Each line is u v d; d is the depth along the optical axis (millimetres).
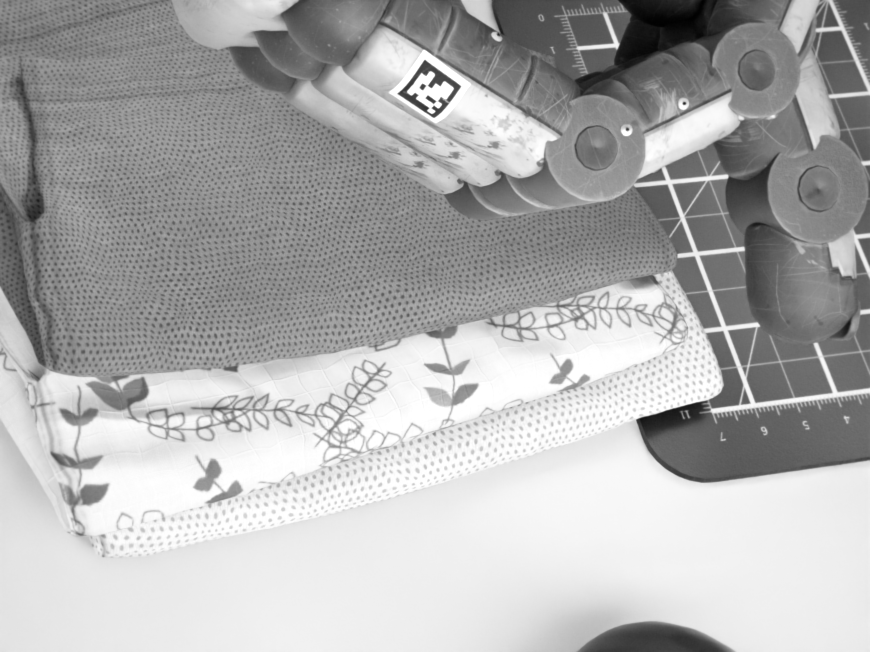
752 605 634
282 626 601
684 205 699
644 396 649
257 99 661
